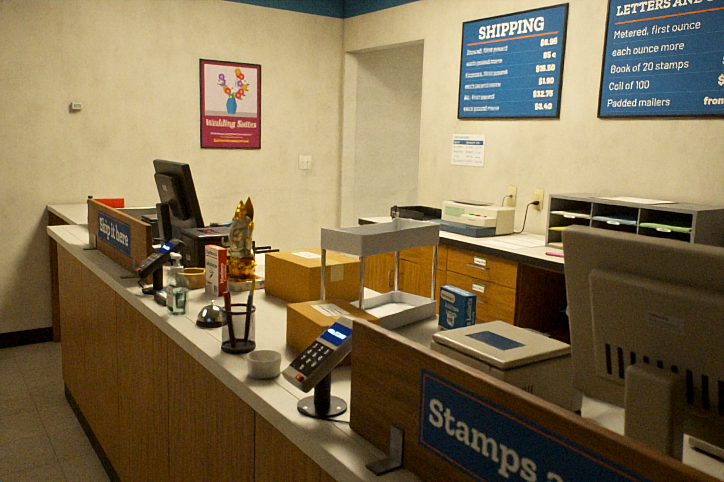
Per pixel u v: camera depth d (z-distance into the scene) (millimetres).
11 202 4060
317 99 5184
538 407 772
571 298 1006
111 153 4352
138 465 2224
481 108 3989
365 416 1087
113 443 2522
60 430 3059
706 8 2839
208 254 2028
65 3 4069
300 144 5156
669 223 2839
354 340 1101
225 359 1456
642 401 853
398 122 5678
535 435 779
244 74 4791
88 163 4280
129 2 4279
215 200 4819
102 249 2630
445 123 4285
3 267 4089
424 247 3630
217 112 4716
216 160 4777
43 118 4092
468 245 3317
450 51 4203
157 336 1946
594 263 948
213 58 4652
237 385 1349
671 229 2716
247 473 1435
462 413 884
